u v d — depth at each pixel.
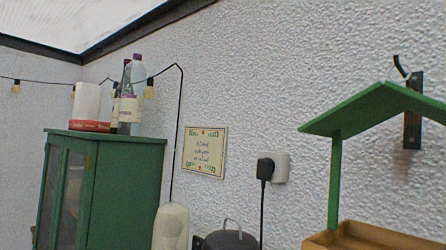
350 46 0.491
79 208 0.744
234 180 0.666
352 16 0.496
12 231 1.481
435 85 0.395
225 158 0.697
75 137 0.851
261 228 0.527
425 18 0.413
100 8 1.031
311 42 0.550
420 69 0.410
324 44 0.529
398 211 0.410
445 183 0.374
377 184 0.435
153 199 0.877
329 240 0.345
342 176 0.478
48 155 1.119
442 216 0.374
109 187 0.767
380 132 0.441
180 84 0.865
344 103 0.276
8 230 1.467
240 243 0.486
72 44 1.503
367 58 0.468
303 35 0.567
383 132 0.438
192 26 0.874
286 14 0.606
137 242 0.837
